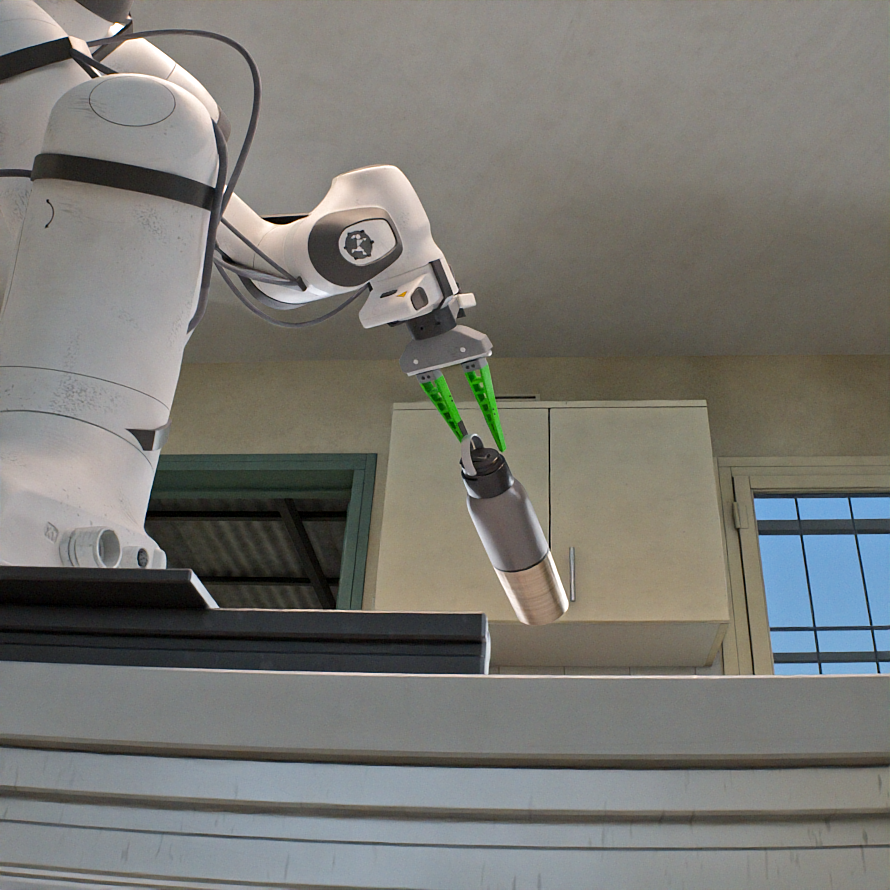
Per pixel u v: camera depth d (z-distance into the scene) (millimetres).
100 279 587
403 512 2414
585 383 2955
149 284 601
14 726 356
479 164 2384
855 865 315
